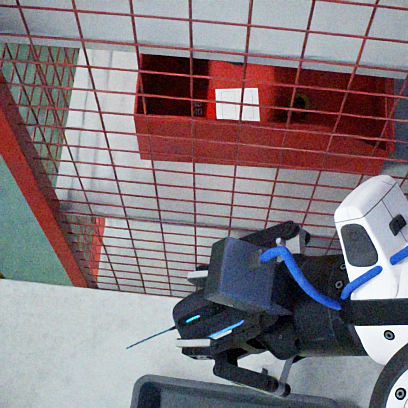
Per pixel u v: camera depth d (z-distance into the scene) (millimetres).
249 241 720
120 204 1260
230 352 701
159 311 906
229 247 617
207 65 1328
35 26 785
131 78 1324
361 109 1308
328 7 794
